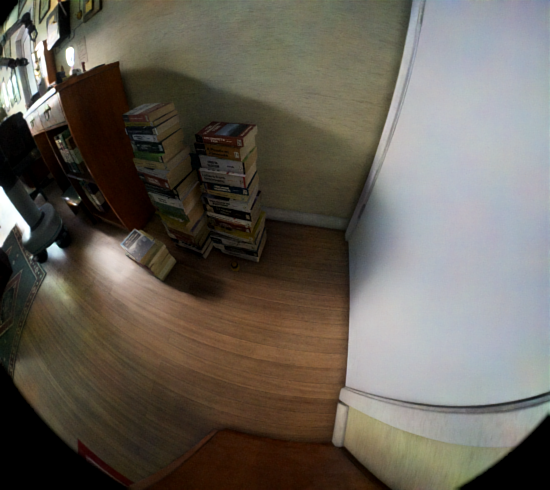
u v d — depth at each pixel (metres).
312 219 1.043
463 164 0.246
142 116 0.447
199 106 0.705
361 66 0.529
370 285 0.577
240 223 0.729
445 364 0.165
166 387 0.402
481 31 0.140
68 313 0.445
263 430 0.343
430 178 0.349
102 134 0.581
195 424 0.313
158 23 0.450
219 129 0.572
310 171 0.855
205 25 0.475
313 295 0.782
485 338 0.121
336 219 1.023
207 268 0.838
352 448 0.214
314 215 1.032
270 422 0.372
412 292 0.336
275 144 0.789
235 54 0.553
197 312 0.674
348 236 0.980
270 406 0.424
